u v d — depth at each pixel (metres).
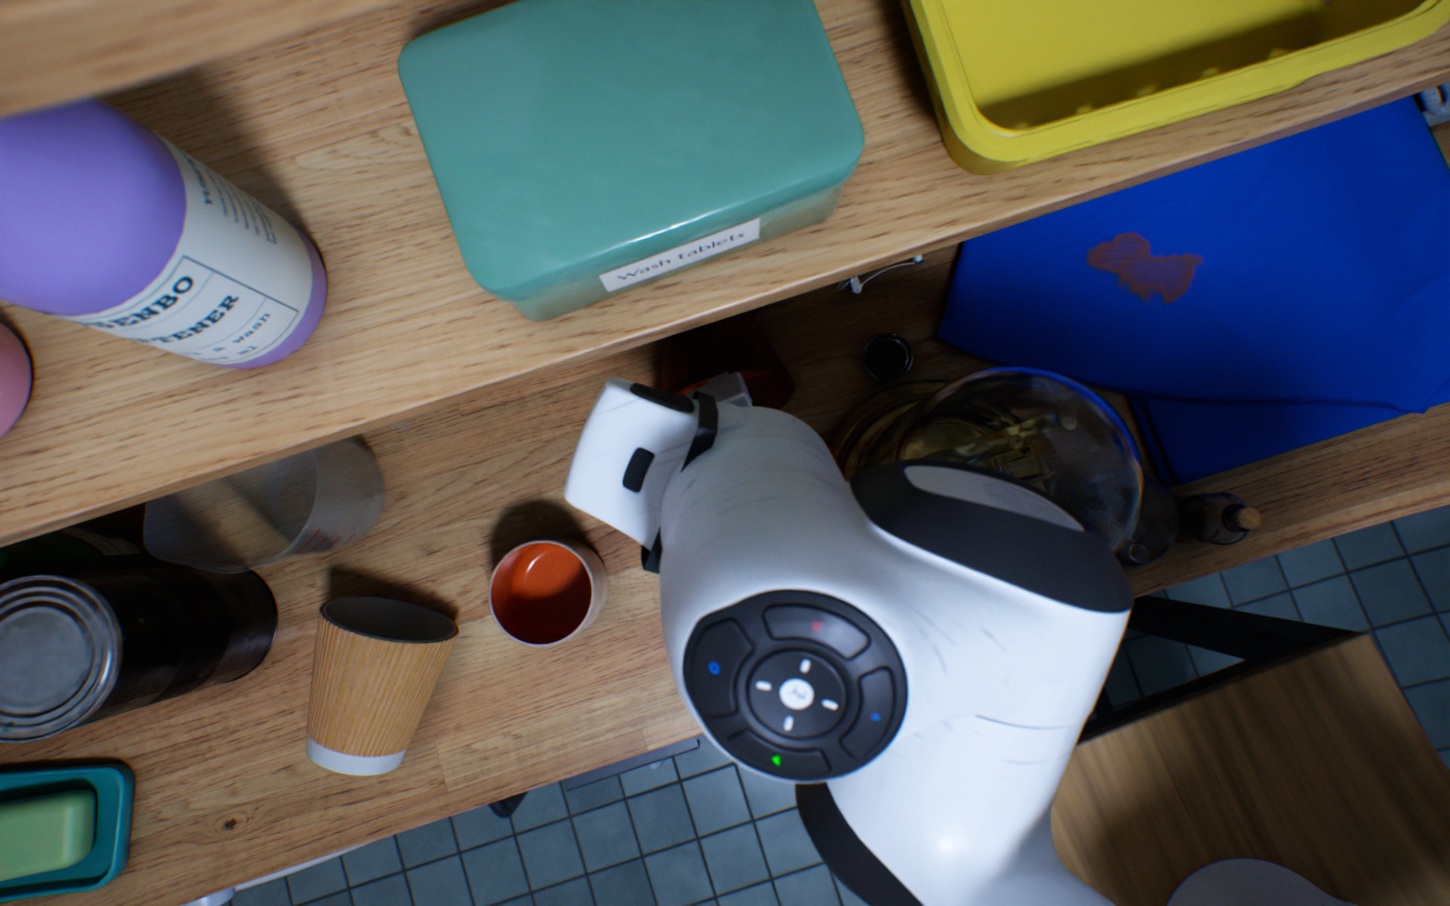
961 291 0.773
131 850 0.764
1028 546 0.329
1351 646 0.765
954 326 0.772
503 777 0.759
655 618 0.767
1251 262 0.762
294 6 0.152
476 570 0.777
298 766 0.766
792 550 0.302
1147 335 0.760
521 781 0.758
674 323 0.447
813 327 0.788
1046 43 0.449
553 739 0.760
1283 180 0.765
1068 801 0.760
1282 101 0.447
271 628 0.770
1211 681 0.793
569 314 0.449
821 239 0.448
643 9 0.385
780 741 0.298
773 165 0.376
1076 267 0.772
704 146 0.378
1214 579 1.627
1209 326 0.758
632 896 1.607
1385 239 0.742
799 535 0.311
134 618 0.604
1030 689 0.327
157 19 0.146
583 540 0.776
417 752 0.763
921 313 0.786
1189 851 0.753
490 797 0.757
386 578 0.779
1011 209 0.446
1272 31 0.445
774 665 0.291
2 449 0.452
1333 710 0.760
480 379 0.447
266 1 0.149
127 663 0.592
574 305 0.438
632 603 0.769
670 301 0.448
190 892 0.758
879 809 0.360
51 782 0.766
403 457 0.790
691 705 0.306
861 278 0.791
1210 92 0.386
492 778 0.759
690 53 0.382
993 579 0.325
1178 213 0.768
